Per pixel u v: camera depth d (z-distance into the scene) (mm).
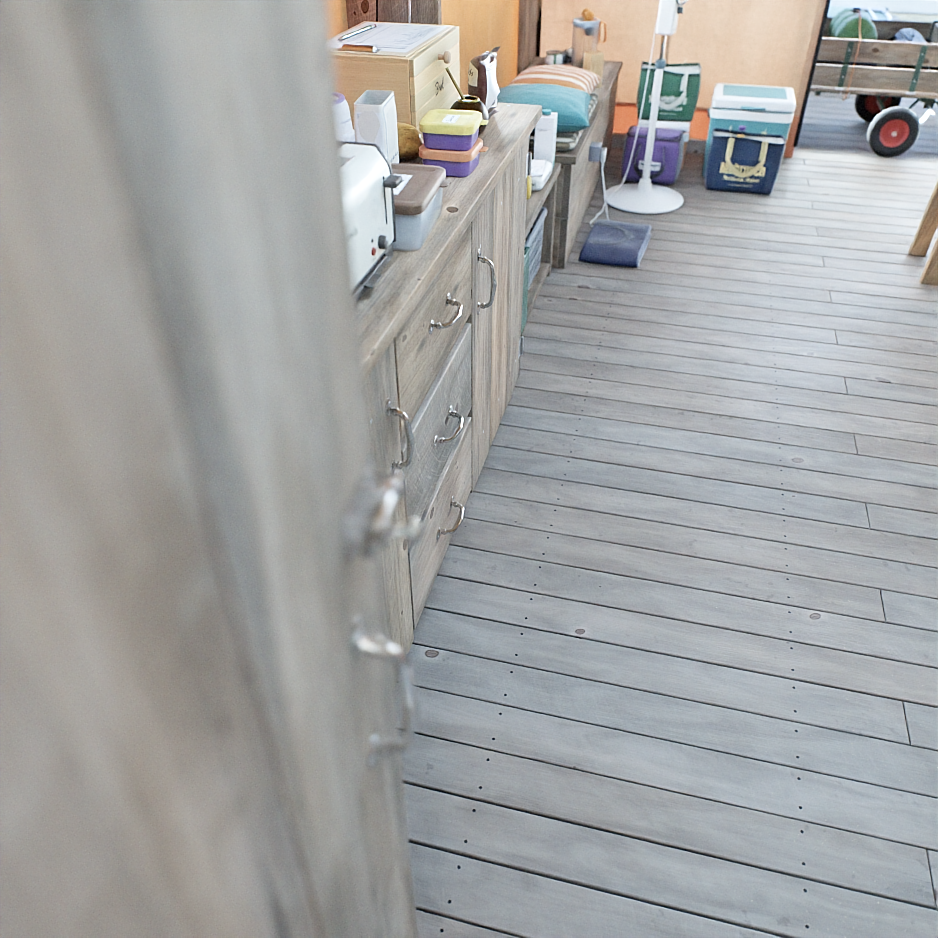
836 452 2438
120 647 269
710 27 4257
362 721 621
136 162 250
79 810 255
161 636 296
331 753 542
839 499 2271
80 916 261
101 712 262
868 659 1839
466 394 1897
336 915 601
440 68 1875
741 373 2784
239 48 309
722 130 4057
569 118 3112
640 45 4399
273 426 383
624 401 2656
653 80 4143
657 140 4066
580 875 1465
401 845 851
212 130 295
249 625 378
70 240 223
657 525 2189
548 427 2540
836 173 4345
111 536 257
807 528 2178
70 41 214
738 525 2188
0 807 217
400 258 1378
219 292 314
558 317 3097
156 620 291
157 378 275
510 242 2133
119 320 250
